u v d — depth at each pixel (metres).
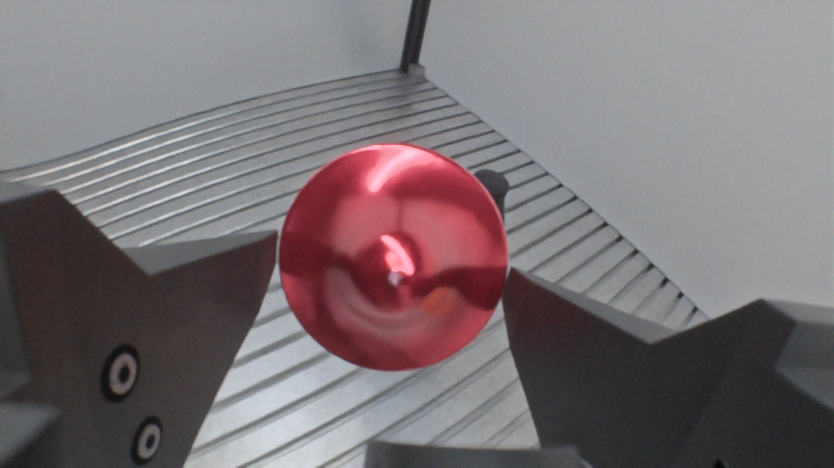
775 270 0.483
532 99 0.753
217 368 0.076
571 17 0.623
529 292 0.098
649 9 0.513
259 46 0.719
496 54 0.778
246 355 0.436
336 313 0.103
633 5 0.530
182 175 0.605
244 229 0.566
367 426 0.409
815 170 0.408
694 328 0.051
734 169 0.498
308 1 0.716
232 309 0.080
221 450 0.355
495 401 0.467
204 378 0.071
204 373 0.071
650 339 0.062
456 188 0.108
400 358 0.110
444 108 0.877
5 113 0.493
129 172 0.587
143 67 0.592
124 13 0.514
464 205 0.108
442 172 0.109
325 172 0.107
